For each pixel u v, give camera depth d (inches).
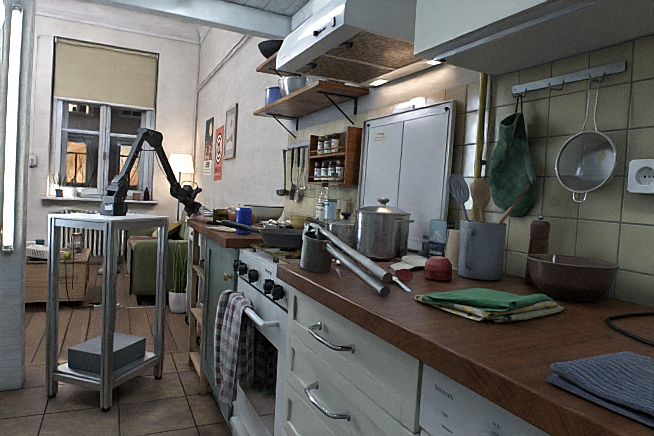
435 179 61.28
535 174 47.90
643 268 37.54
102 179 237.03
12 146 84.31
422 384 27.96
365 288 38.06
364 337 34.41
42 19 214.49
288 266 46.97
